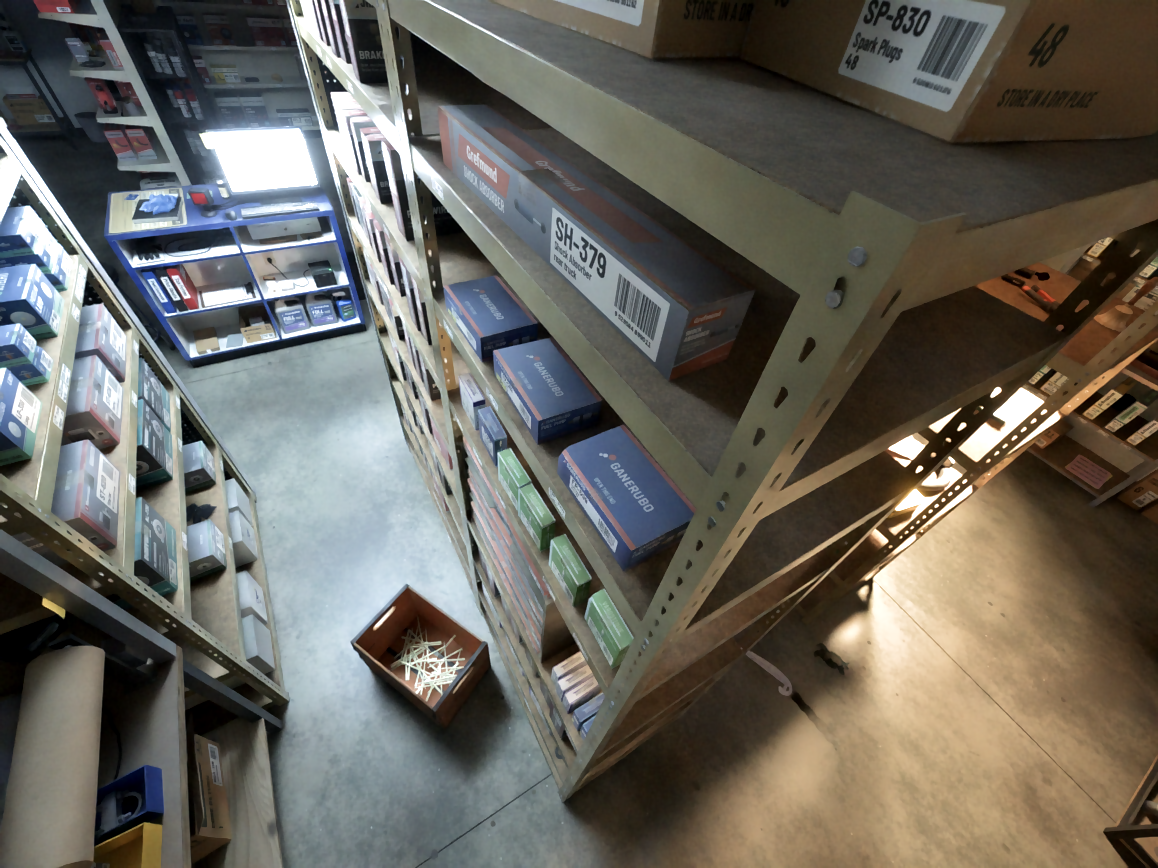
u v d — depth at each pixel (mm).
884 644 2557
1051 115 378
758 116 358
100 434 1452
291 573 2489
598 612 854
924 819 2047
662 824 1945
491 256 680
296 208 3064
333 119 1836
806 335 273
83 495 1216
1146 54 371
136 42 4529
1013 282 1599
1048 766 2237
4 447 1044
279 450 3013
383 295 1976
